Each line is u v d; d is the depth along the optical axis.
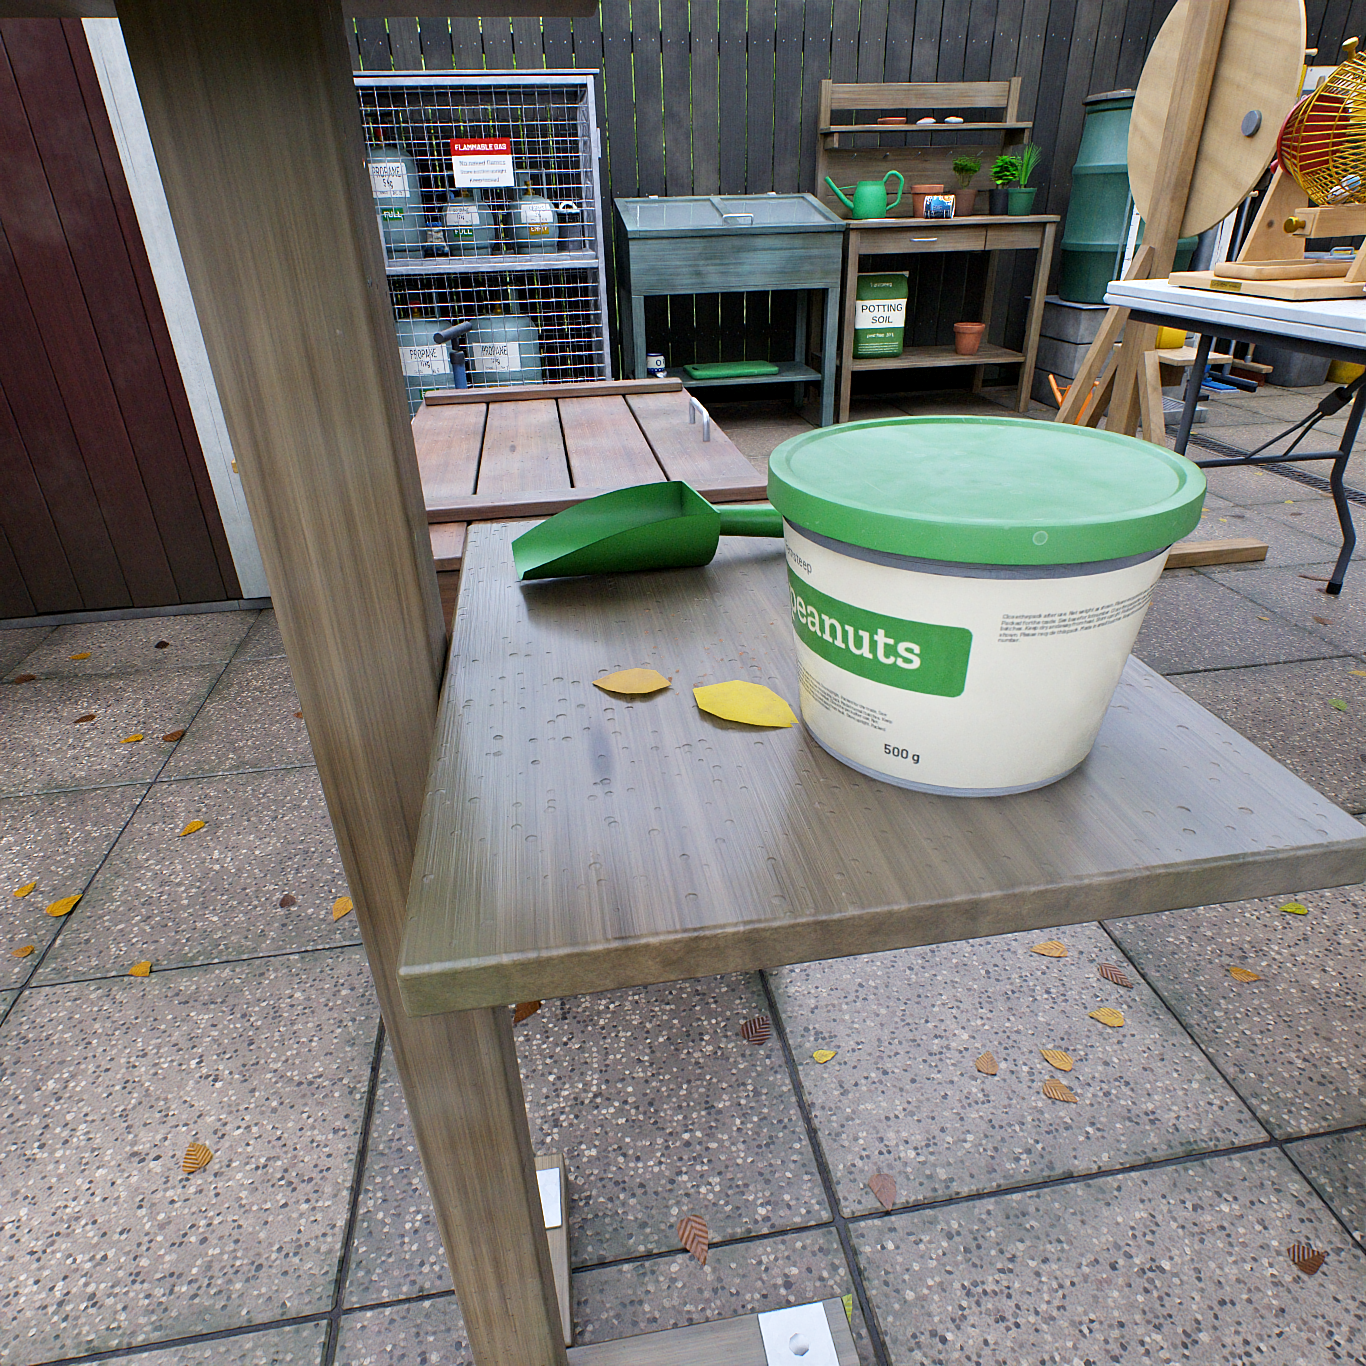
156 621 2.310
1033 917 0.280
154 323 2.016
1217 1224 0.907
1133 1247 0.890
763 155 4.070
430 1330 0.839
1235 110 2.126
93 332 2.005
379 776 0.413
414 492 0.386
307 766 1.701
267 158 0.297
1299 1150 0.974
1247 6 2.063
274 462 0.342
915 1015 1.146
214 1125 1.033
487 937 0.261
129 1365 0.820
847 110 4.039
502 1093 0.526
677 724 0.363
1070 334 4.068
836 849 0.292
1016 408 4.217
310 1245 0.911
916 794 0.317
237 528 2.237
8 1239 0.924
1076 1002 1.158
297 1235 0.920
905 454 0.327
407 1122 1.030
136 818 1.561
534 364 3.580
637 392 1.609
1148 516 0.255
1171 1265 0.874
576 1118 1.029
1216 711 1.786
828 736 0.333
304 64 0.287
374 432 0.343
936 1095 1.044
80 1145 1.015
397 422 0.359
